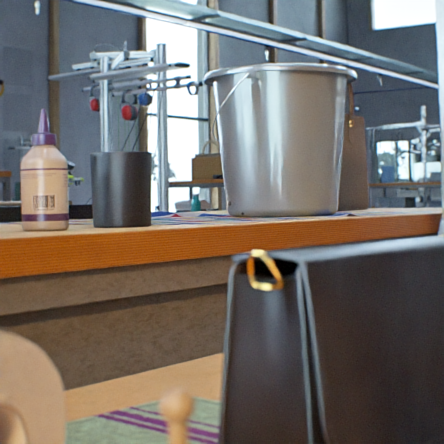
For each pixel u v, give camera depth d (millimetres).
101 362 1012
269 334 448
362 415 439
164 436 618
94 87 6693
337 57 13107
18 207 1578
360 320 449
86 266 954
